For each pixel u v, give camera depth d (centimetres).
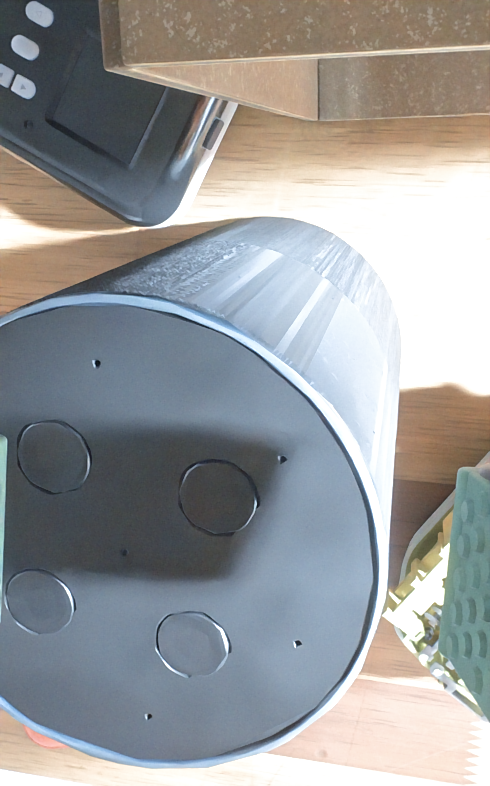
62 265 27.7
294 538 12.5
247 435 12.2
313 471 12.1
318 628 12.9
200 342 11.9
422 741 30.6
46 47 23.1
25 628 14.1
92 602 13.7
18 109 23.6
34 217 27.4
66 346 12.3
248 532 12.7
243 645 13.3
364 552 12.4
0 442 9.3
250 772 32.6
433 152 24.3
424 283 25.5
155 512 12.9
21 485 13.2
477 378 26.0
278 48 7.6
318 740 31.5
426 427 26.9
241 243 18.5
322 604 12.8
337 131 24.6
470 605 9.0
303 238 21.8
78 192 24.2
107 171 23.5
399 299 25.8
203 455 12.4
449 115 23.6
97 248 27.3
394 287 25.7
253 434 12.2
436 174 24.4
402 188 24.7
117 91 23.0
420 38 7.4
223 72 12.2
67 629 13.9
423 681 29.8
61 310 12.2
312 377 12.1
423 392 26.5
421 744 30.6
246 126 25.1
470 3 7.2
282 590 12.9
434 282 25.4
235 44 7.7
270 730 13.7
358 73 23.7
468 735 30.1
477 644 8.6
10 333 12.5
